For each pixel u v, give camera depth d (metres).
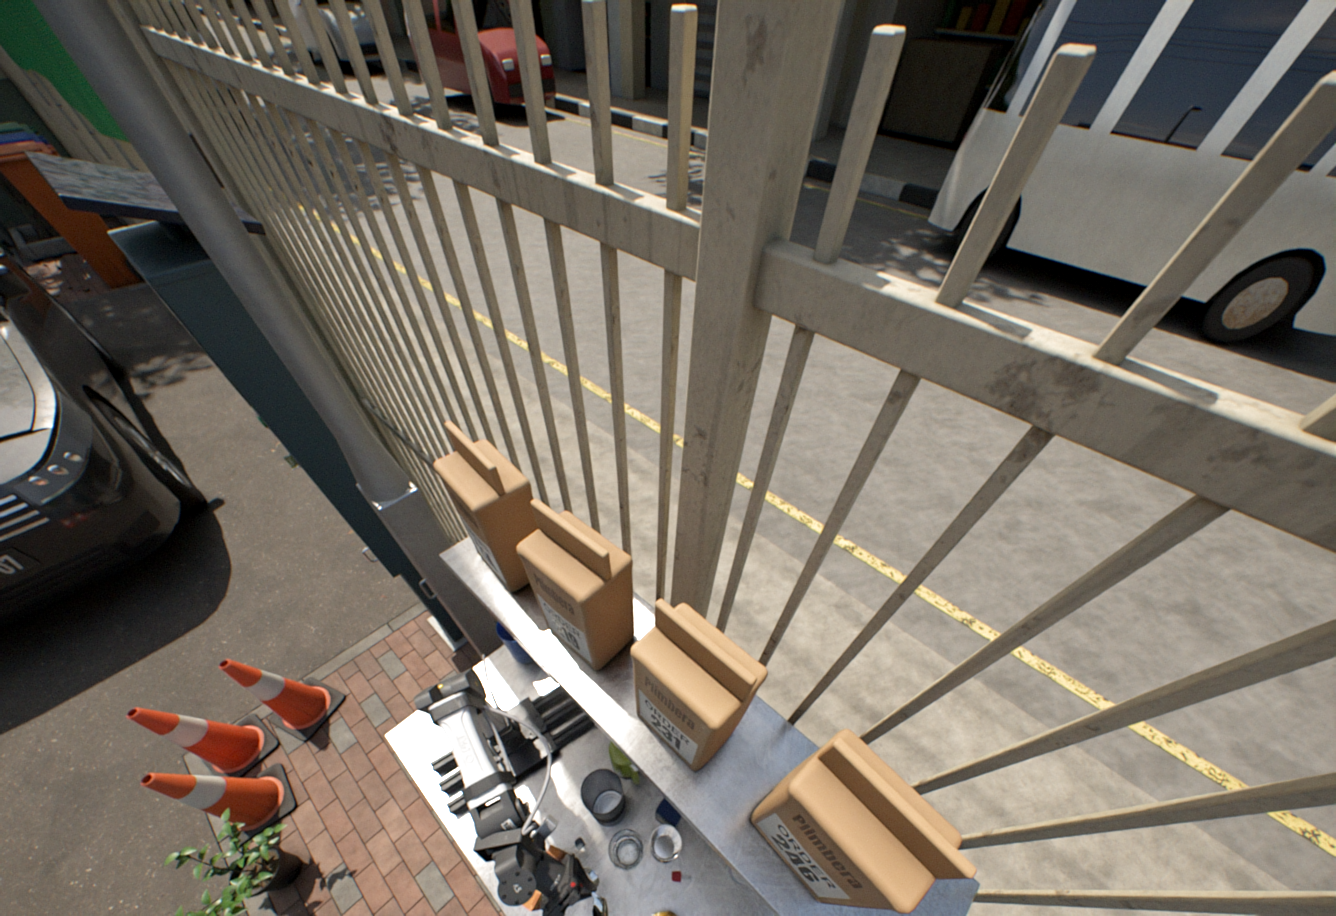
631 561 0.555
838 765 0.394
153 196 0.851
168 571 2.516
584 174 0.377
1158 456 0.220
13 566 1.907
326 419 0.953
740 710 0.482
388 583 2.490
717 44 0.238
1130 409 0.217
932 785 0.527
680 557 0.596
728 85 0.245
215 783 1.620
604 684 0.686
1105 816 0.382
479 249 0.542
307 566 2.549
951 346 0.254
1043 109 0.186
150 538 2.251
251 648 2.254
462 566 0.810
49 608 2.370
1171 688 0.286
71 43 0.528
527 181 0.408
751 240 0.286
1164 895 0.389
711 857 0.949
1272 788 0.281
